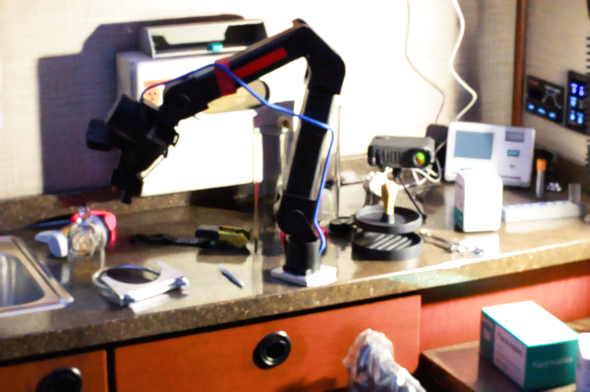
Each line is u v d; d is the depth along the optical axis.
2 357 2.160
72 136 2.682
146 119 2.281
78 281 2.390
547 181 2.939
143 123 2.278
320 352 2.427
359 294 2.416
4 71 2.588
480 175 2.636
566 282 2.653
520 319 2.460
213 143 2.681
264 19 2.789
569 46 2.908
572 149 2.946
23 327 2.192
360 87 2.927
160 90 2.603
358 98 2.933
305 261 2.384
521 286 2.607
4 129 2.619
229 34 2.749
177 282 2.351
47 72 2.625
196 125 2.655
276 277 2.409
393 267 2.463
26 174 2.663
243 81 2.281
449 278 2.491
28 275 2.423
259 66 2.278
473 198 2.620
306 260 2.384
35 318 2.228
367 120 2.957
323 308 2.418
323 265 2.420
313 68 2.271
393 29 2.923
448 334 2.564
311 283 2.377
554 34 2.952
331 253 2.533
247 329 2.351
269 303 2.343
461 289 2.548
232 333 2.340
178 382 2.321
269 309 2.346
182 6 2.706
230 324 2.347
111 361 2.271
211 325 2.342
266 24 2.794
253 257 2.511
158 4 2.683
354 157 2.945
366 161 2.960
